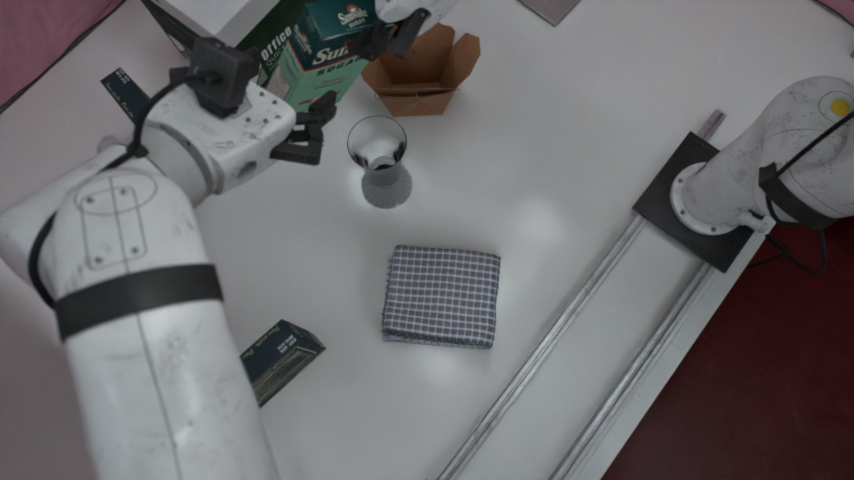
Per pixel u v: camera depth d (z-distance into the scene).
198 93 0.461
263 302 0.915
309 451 0.856
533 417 0.867
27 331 0.905
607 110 1.001
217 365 0.288
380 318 0.907
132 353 0.269
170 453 0.267
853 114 0.551
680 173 0.931
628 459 1.652
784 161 0.628
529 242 0.939
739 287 1.782
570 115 0.999
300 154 0.504
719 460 1.650
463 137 0.989
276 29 0.873
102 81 0.807
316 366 0.888
